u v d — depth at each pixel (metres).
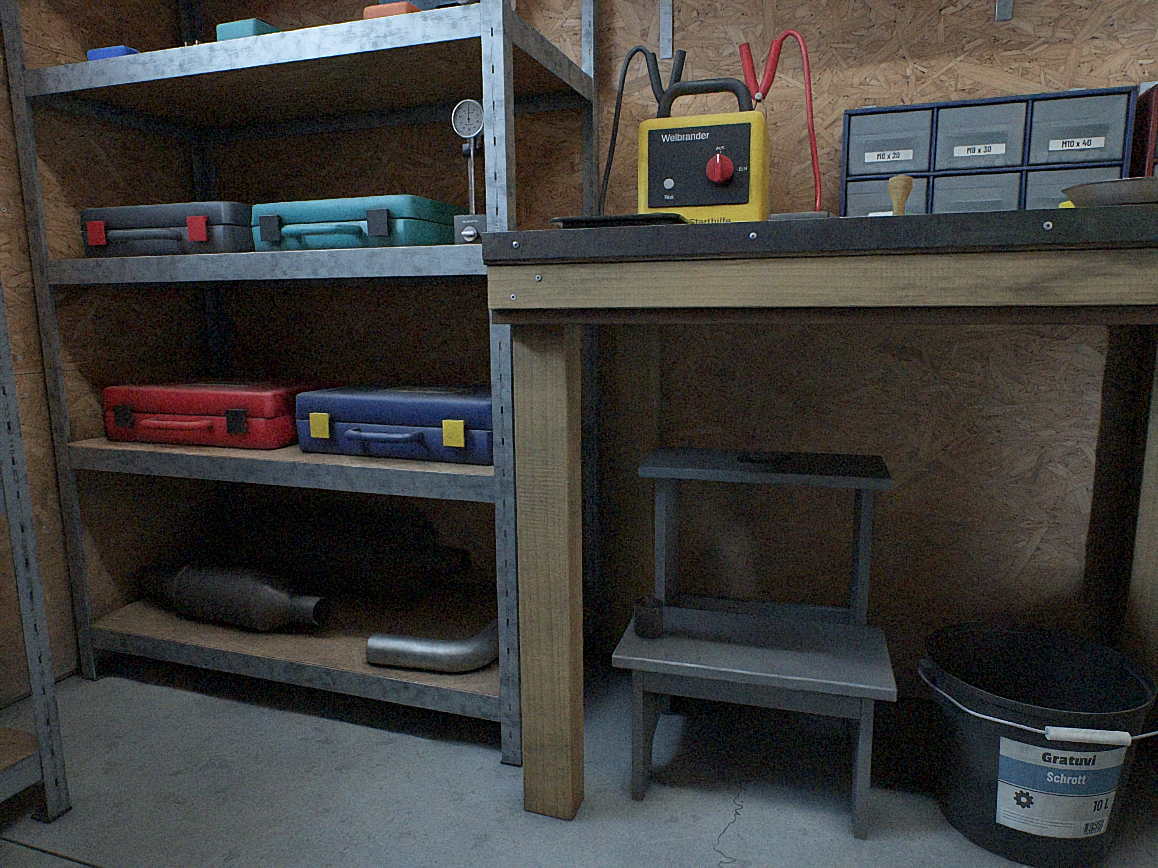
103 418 1.657
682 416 1.569
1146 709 1.000
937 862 1.067
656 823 1.153
